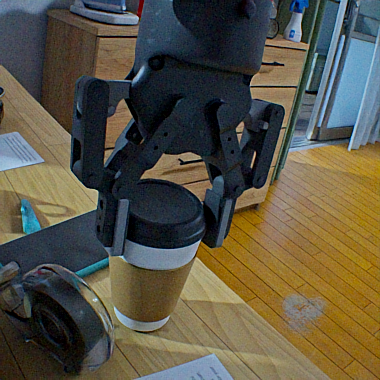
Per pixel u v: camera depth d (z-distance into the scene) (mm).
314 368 305
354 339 1281
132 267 272
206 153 262
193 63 216
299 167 2466
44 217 421
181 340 314
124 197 241
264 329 338
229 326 336
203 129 254
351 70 2789
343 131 3091
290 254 1670
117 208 246
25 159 519
